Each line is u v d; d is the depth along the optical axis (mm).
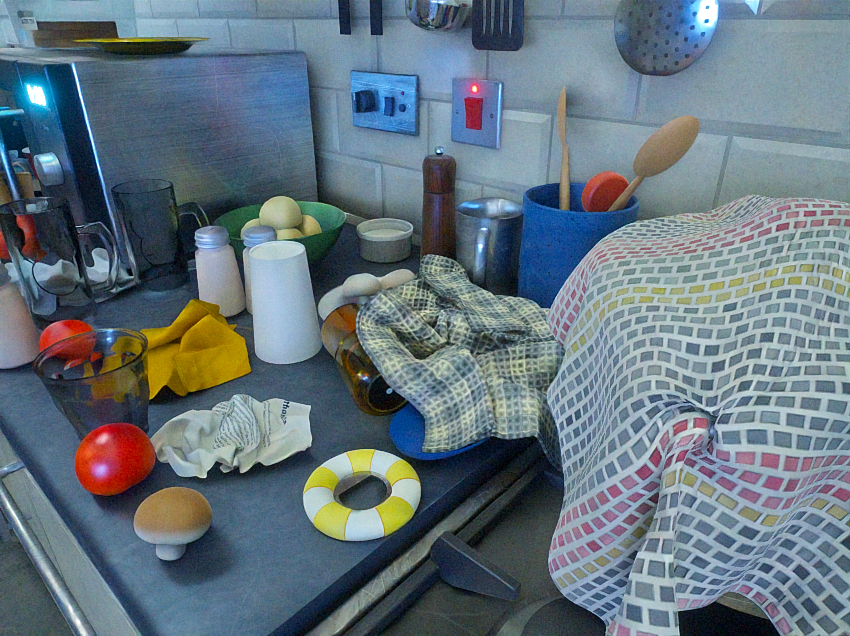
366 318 566
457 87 811
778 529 274
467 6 757
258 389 597
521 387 498
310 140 1009
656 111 646
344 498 461
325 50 975
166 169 845
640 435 286
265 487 472
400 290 717
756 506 266
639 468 286
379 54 900
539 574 422
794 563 308
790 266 309
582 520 324
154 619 369
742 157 603
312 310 642
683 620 389
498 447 516
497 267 744
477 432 478
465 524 454
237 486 473
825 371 268
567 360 389
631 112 668
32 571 1484
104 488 445
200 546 419
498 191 832
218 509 451
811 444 260
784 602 311
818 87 541
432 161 798
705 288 325
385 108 904
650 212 690
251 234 696
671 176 658
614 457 295
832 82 533
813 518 298
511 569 425
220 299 722
